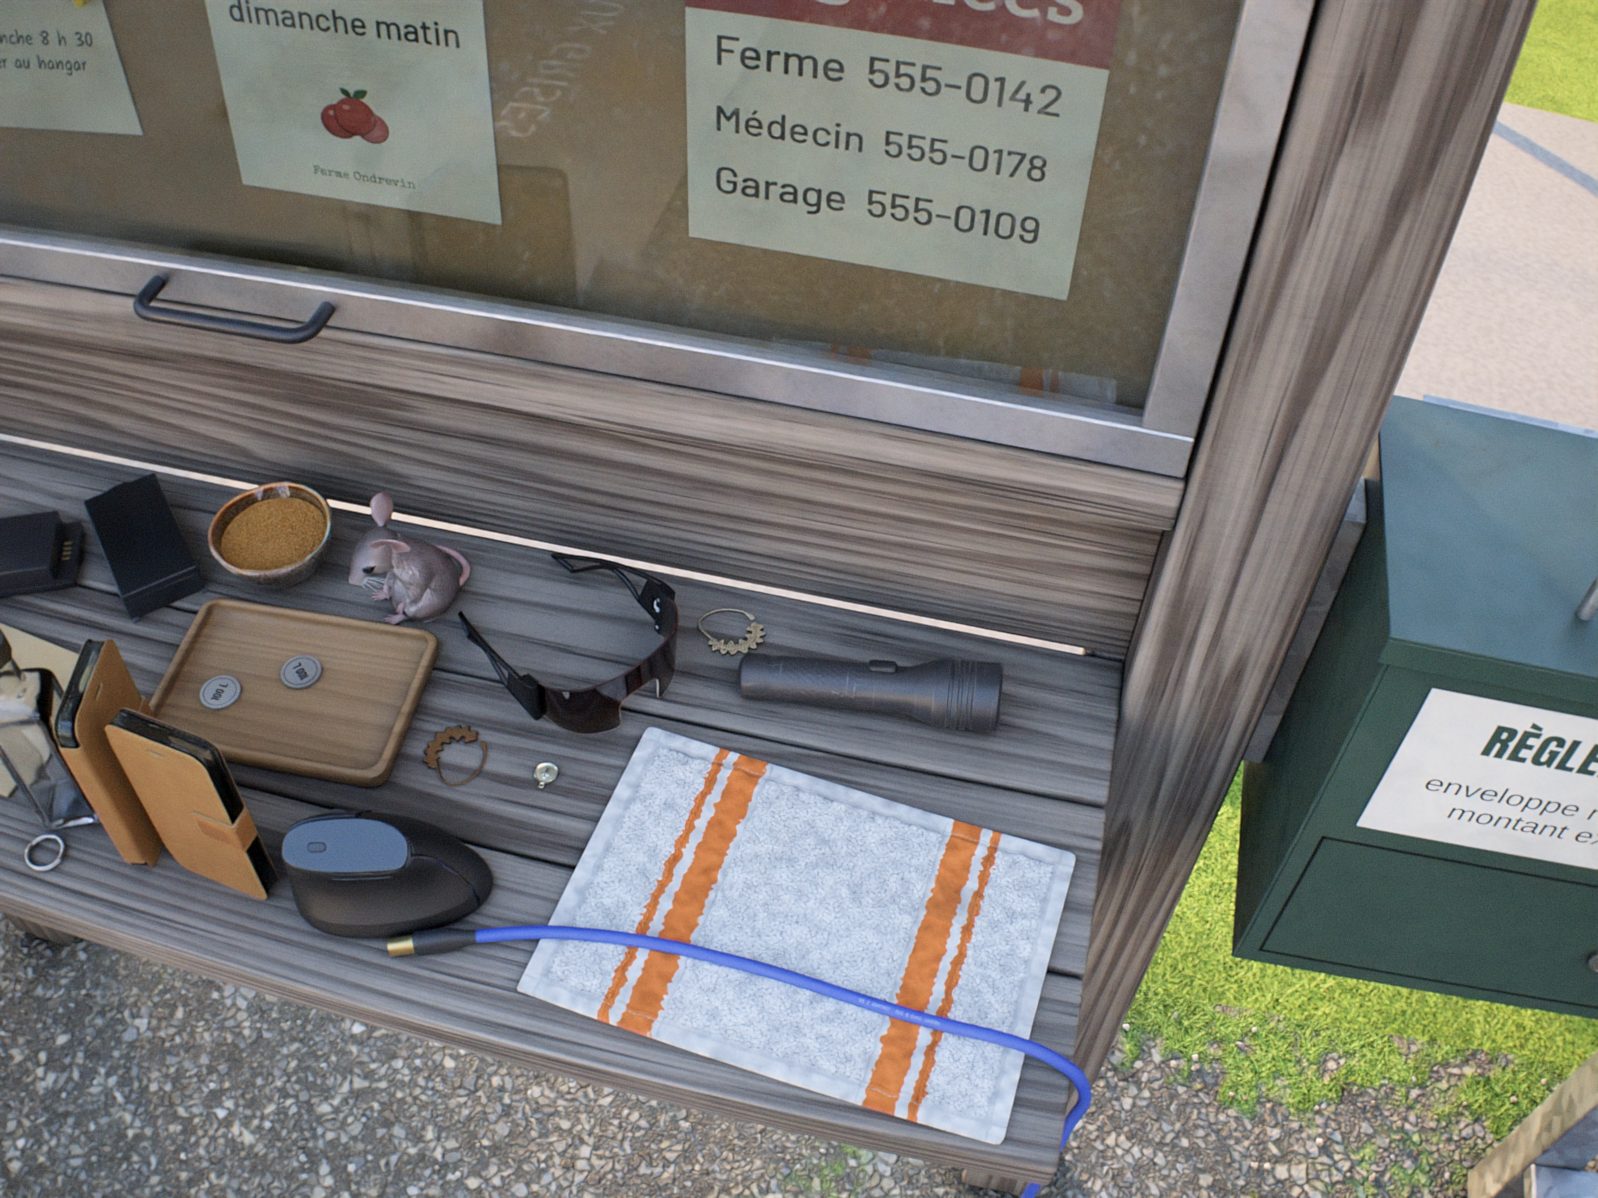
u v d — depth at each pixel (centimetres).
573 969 81.2
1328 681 85.9
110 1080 163.3
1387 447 80.4
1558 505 78.1
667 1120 165.9
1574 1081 141.6
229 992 172.6
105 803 77.8
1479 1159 165.4
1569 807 79.0
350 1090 165.4
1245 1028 176.9
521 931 81.8
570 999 79.9
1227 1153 165.7
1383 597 76.7
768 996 80.8
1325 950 94.6
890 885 86.0
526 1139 163.1
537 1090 167.3
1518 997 94.3
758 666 93.3
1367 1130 167.9
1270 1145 166.5
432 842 80.5
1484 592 73.3
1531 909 86.8
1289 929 93.6
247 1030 169.4
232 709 91.5
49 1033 166.5
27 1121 158.6
